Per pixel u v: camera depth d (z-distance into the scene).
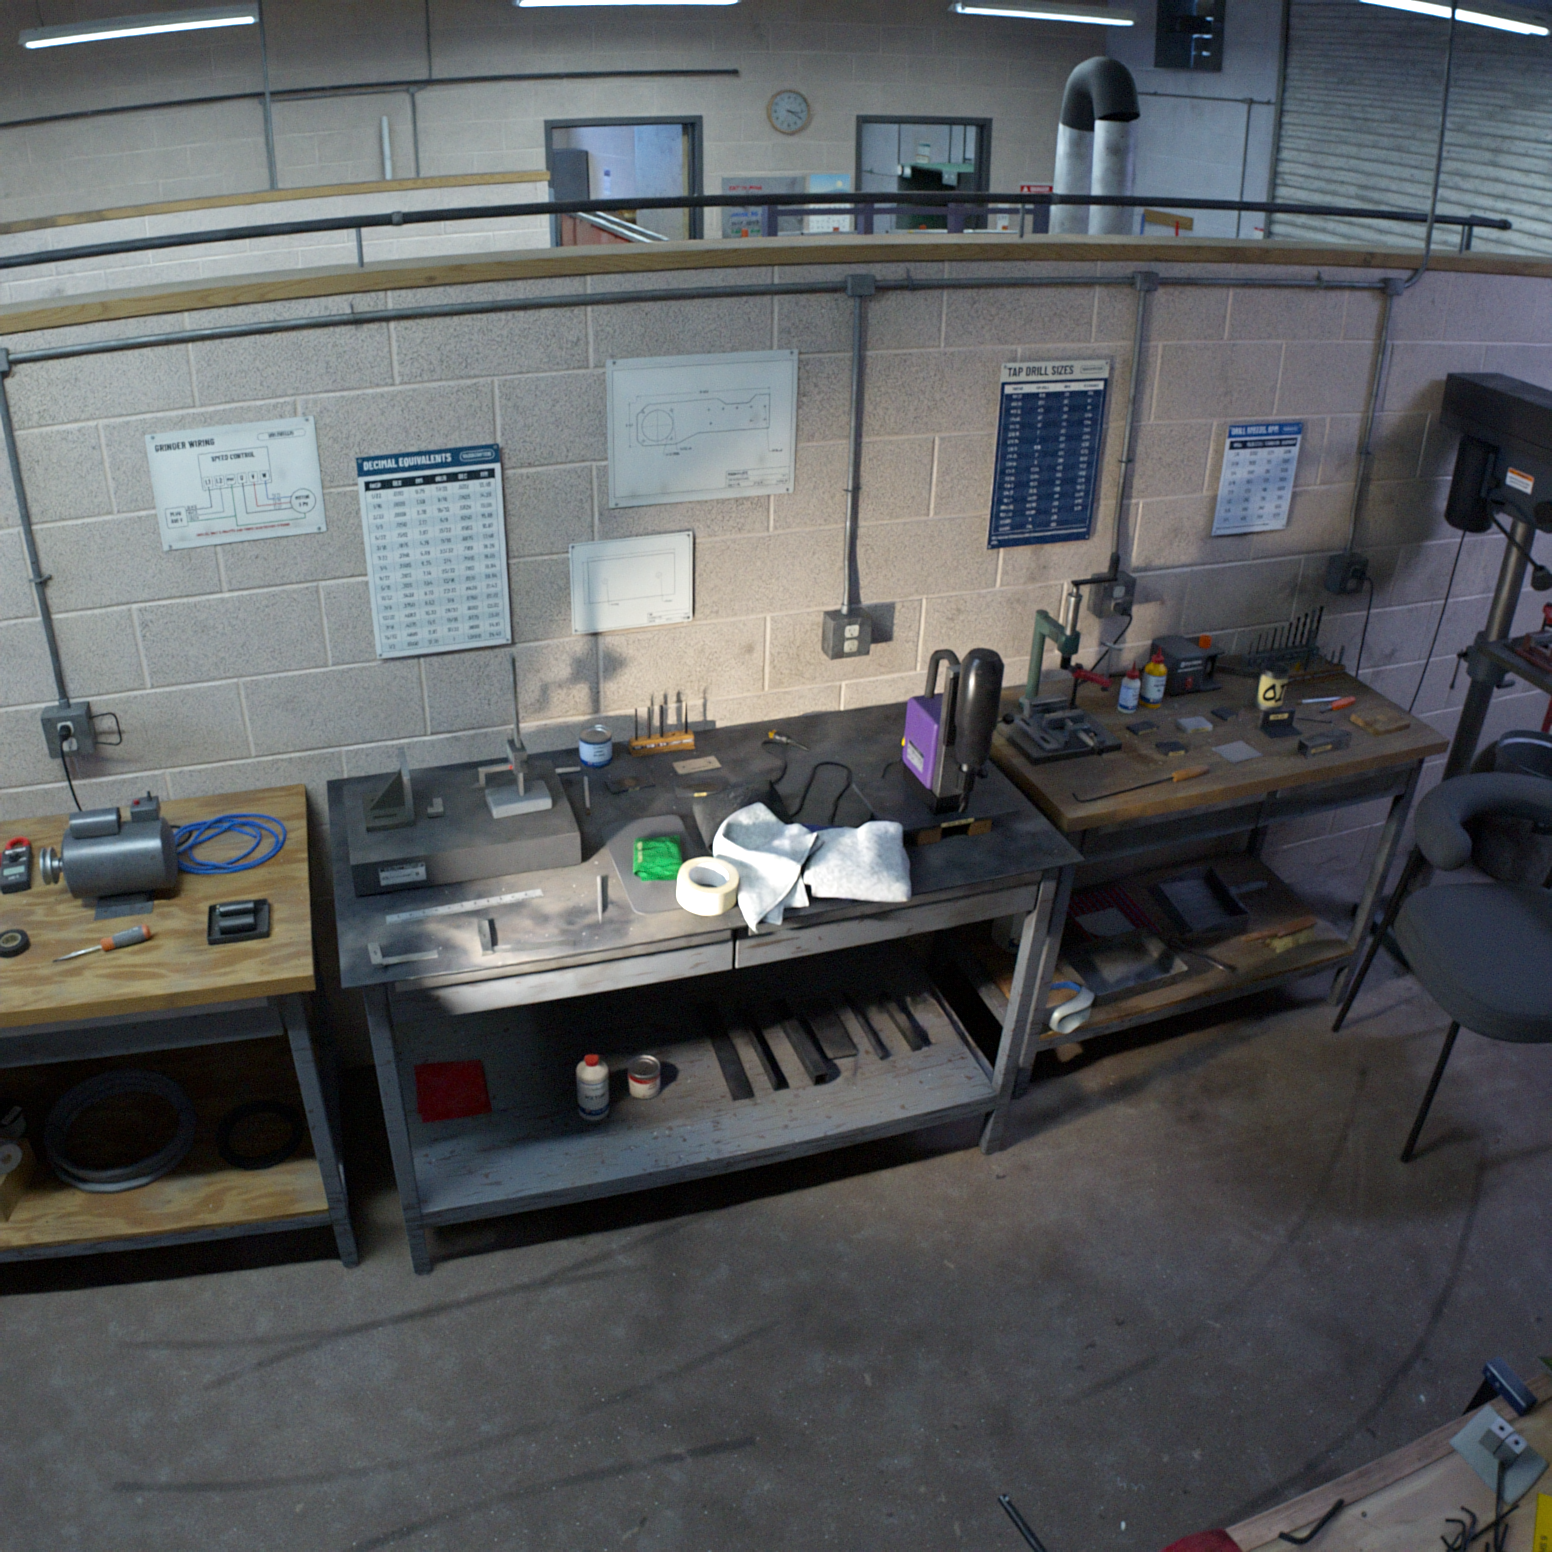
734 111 7.966
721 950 2.395
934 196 2.624
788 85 7.953
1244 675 3.161
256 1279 2.634
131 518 2.511
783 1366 2.400
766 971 3.236
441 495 2.622
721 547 2.826
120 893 2.419
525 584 2.765
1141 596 3.139
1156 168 7.973
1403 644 3.445
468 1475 2.199
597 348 2.567
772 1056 2.942
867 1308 2.517
